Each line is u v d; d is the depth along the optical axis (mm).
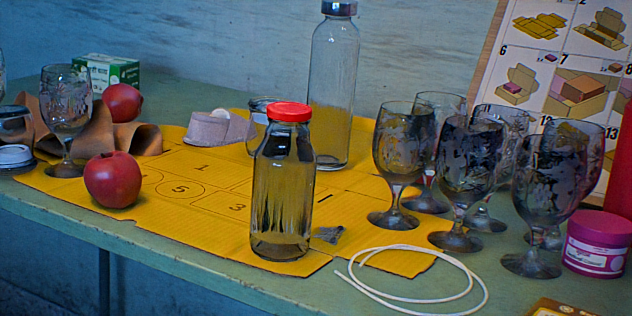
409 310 751
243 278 804
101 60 1468
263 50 1509
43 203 967
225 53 1563
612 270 833
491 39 1134
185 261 837
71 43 1809
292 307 767
